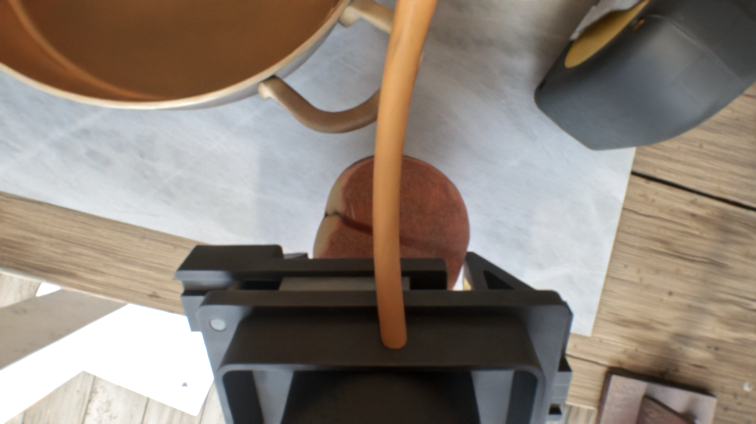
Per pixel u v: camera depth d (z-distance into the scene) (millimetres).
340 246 169
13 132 214
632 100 177
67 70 208
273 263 144
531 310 122
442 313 124
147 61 218
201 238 224
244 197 226
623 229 252
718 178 259
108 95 183
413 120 236
